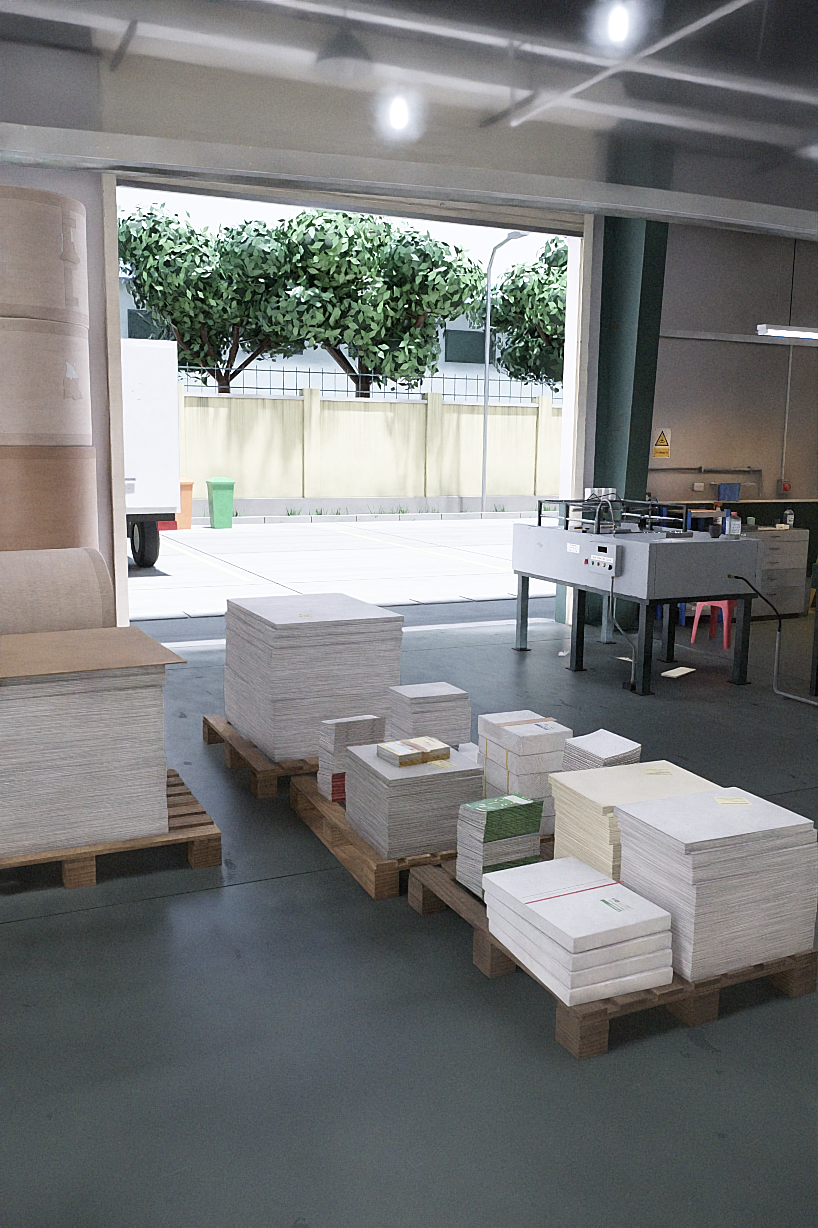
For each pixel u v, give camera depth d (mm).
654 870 3150
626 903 3108
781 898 3141
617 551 7178
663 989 2992
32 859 3857
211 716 5892
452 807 3974
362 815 4110
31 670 3825
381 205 8401
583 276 9258
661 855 3108
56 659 4022
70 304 6277
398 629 5267
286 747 5081
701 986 3038
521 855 3637
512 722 4234
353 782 4169
